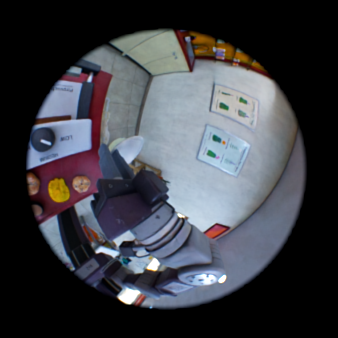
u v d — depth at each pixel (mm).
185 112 940
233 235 924
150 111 1167
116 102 756
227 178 950
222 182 1005
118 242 2071
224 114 690
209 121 840
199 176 1162
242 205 883
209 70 445
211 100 689
